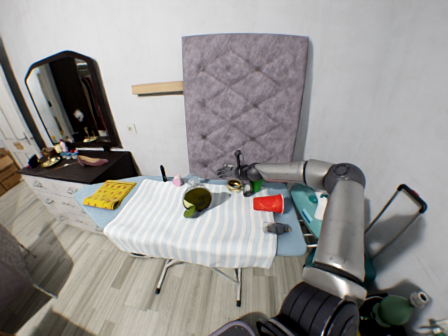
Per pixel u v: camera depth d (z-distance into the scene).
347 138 0.989
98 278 1.067
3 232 0.790
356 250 0.202
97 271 1.114
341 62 0.743
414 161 0.549
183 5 0.689
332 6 0.594
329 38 0.688
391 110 0.677
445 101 0.388
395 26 0.552
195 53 0.760
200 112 0.897
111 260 1.214
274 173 0.466
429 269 0.407
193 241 0.501
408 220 0.555
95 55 0.869
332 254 0.212
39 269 1.027
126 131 1.191
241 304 0.976
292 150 0.924
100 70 0.928
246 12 0.684
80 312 0.832
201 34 0.772
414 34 0.461
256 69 0.771
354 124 0.927
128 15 0.726
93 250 1.274
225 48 0.736
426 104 0.473
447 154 0.395
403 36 0.522
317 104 0.903
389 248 0.636
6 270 0.571
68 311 0.818
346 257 0.198
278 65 0.737
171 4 0.688
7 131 1.207
